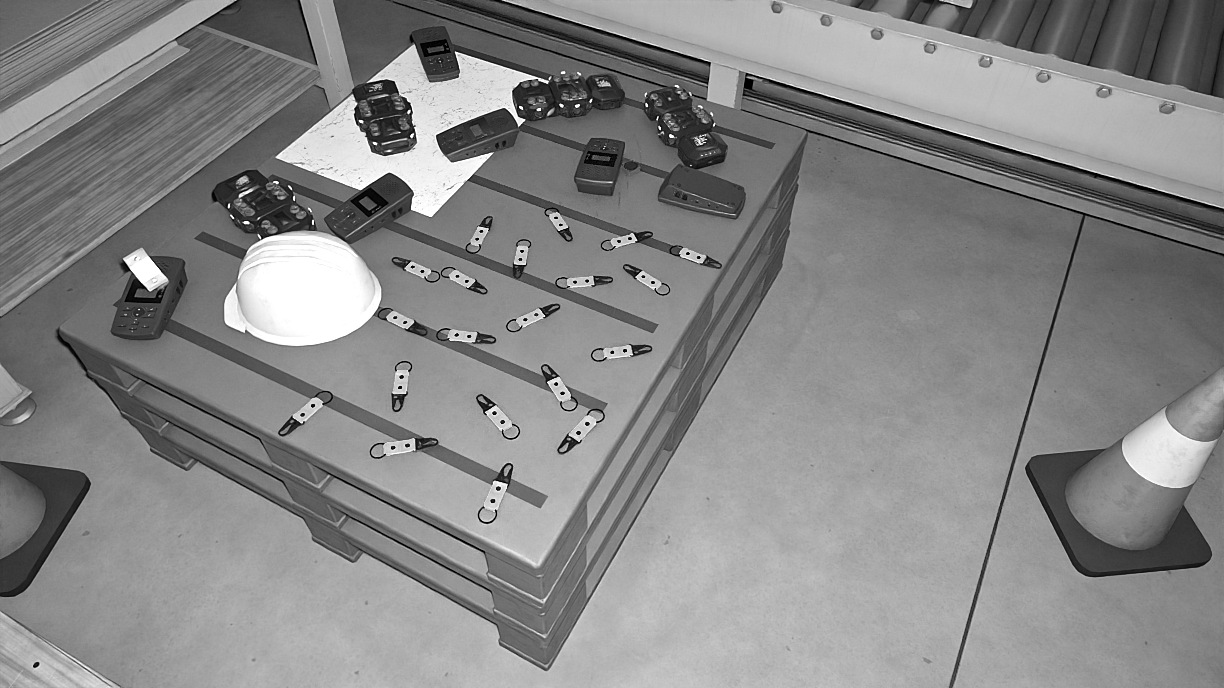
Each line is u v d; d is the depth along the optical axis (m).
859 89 2.110
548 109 1.956
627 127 1.972
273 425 1.444
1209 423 1.534
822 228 2.394
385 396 1.483
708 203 1.763
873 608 1.696
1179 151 1.858
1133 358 2.102
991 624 1.678
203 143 2.271
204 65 2.500
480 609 1.549
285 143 2.626
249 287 1.515
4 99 1.704
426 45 2.103
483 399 1.479
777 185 1.863
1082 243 2.358
